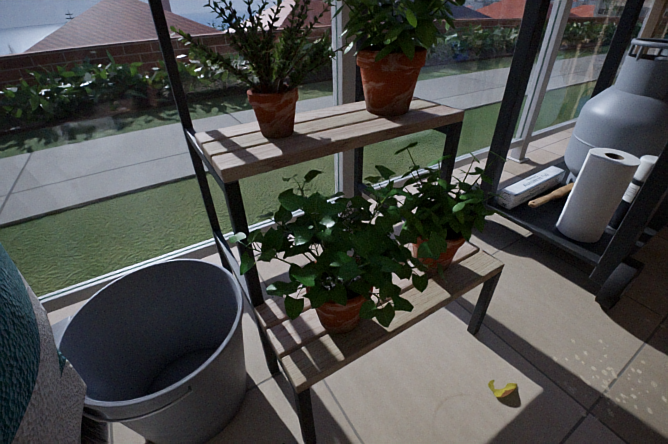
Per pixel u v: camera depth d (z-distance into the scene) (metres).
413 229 0.557
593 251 0.810
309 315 0.529
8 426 0.108
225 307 0.637
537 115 1.419
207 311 0.668
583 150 0.971
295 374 0.444
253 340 0.742
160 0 0.522
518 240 1.022
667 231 1.038
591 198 0.783
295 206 0.344
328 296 0.368
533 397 0.613
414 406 0.609
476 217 0.490
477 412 0.595
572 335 0.725
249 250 0.482
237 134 0.508
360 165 0.940
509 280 0.878
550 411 0.589
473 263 0.622
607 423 0.564
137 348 0.620
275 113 0.457
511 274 0.897
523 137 1.466
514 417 0.584
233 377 0.531
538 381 0.639
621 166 0.716
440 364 0.680
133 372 0.609
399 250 0.407
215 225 0.784
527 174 1.407
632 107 0.844
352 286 0.380
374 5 0.482
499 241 1.021
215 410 0.517
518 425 0.572
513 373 0.656
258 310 0.540
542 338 0.722
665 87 0.800
